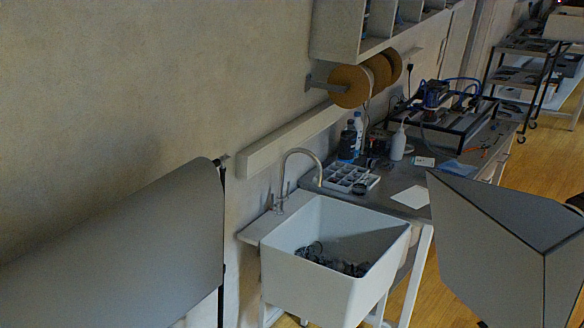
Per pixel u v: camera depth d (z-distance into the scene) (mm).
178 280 1838
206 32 1957
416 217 2577
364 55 2476
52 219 1702
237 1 2031
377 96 3398
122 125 1795
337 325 2462
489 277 1355
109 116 1737
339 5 2371
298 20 2399
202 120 2116
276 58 2368
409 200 2689
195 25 1900
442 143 3146
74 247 1464
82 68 1592
